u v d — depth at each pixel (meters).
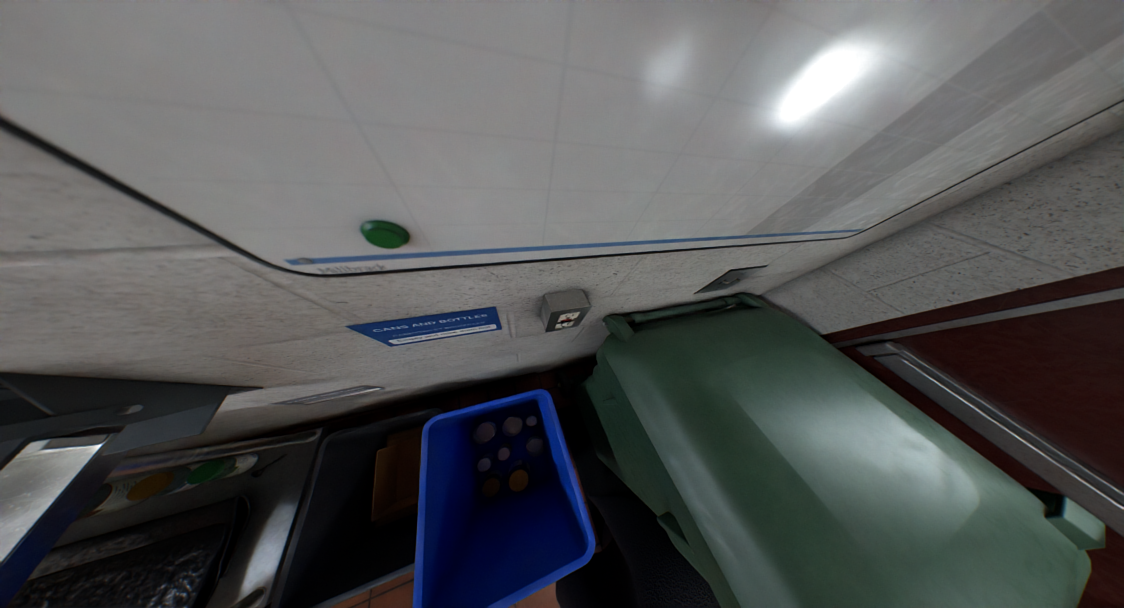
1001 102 0.200
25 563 0.309
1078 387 0.464
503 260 0.231
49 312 0.163
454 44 0.091
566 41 0.098
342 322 0.276
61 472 0.355
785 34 0.115
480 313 0.350
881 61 0.140
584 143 0.141
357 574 0.625
